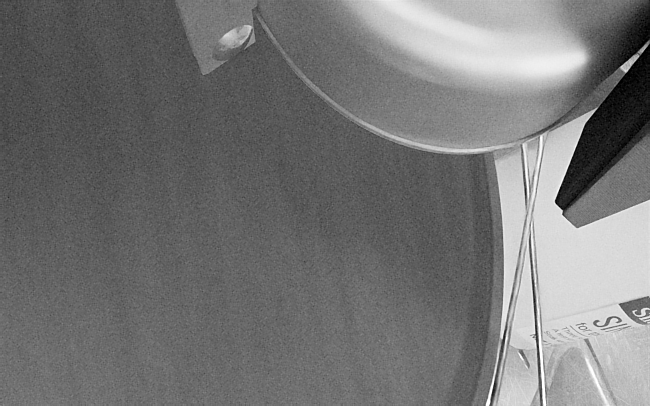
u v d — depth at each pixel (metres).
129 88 0.144
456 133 0.089
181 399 0.137
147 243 0.139
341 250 0.178
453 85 0.073
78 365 0.123
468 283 0.213
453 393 0.197
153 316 0.137
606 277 0.425
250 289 0.156
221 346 0.147
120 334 0.131
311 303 0.167
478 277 0.217
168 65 0.152
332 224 0.178
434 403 0.190
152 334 0.136
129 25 0.147
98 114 0.137
